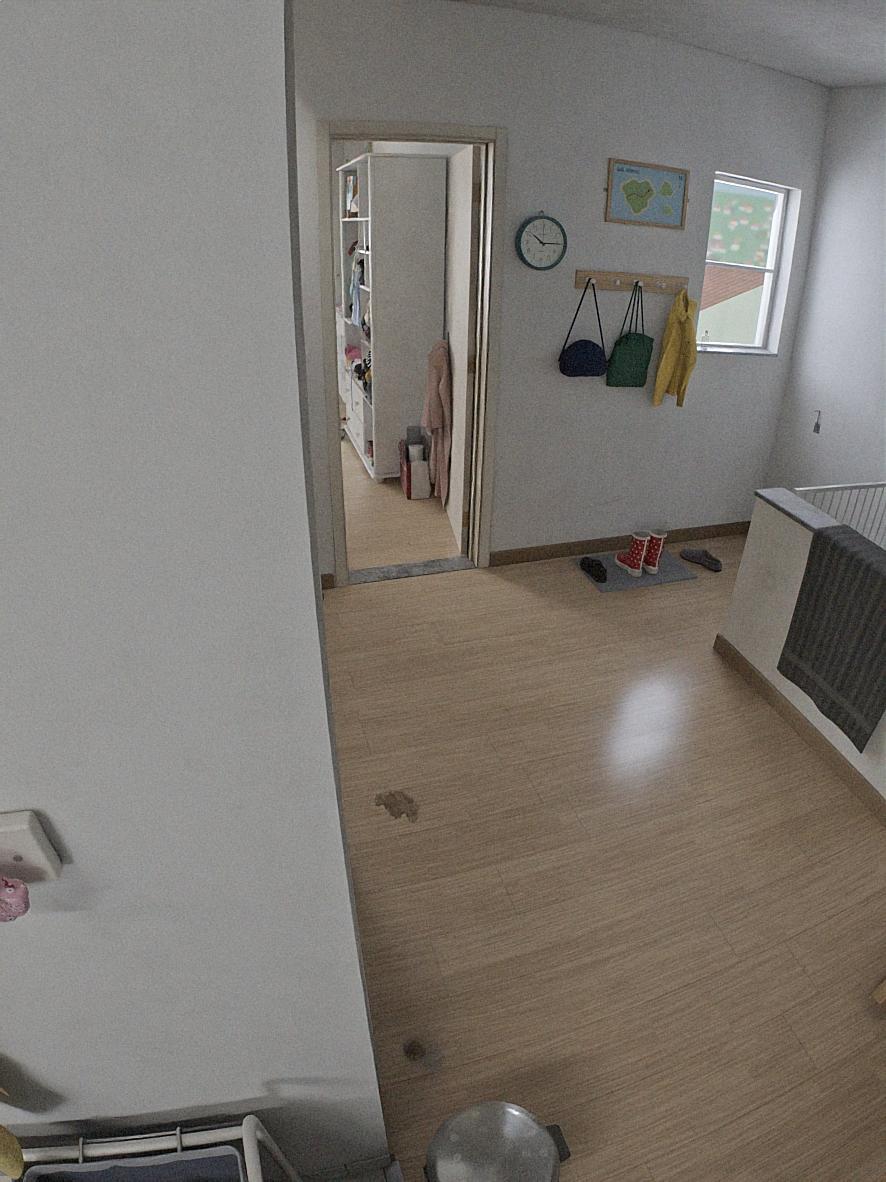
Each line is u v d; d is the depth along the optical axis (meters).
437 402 3.704
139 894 0.518
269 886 0.555
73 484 0.337
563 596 3.326
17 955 0.523
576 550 3.684
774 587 2.507
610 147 2.587
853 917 1.711
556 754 2.385
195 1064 0.718
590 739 2.450
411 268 3.856
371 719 2.544
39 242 0.269
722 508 3.855
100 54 0.233
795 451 3.545
